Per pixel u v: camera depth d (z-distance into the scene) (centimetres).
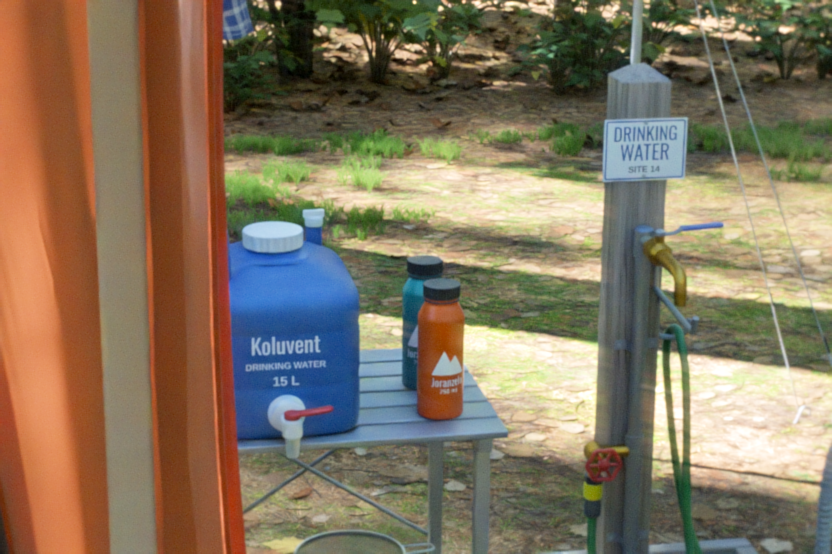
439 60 864.8
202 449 115.1
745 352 516.8
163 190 116.9
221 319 109.0
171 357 120.3
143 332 117.5
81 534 127.8
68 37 115.3
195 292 111.1
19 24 116.2
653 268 335.0
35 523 125.3
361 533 334.1
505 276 583.8
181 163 109.0
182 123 107.6
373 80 875.0
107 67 112.0
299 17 884.9
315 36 958.4
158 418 122.2
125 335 117.3
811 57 942.9
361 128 768.9
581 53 874.2
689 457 342.5
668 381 351.8
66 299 121.8
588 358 511.4
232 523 114.6
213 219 105.8
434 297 290.7
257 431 286.1
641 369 337.1
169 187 116.6
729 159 739.5
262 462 438.7
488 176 708.7
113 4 110.9
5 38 115.8
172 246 117.9
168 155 116.0
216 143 104.6
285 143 750.3
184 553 124.8
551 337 528.0
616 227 332.0
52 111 117.3
